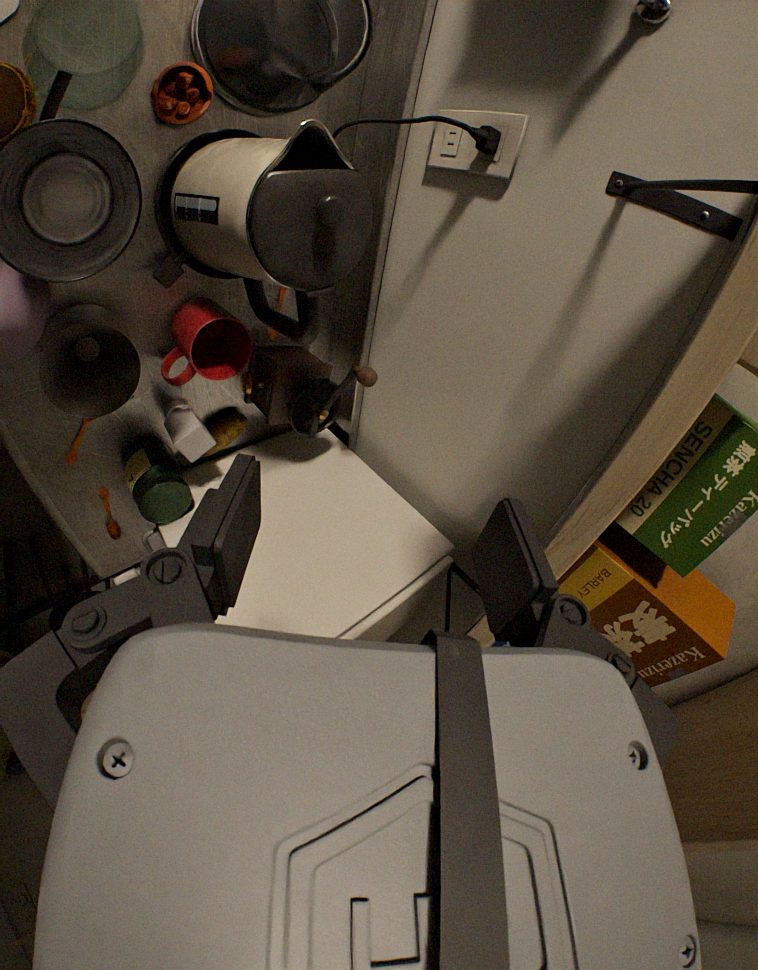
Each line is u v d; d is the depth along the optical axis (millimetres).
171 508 443
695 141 155
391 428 589
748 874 278
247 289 374
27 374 282
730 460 175
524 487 435
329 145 204
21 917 361
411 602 495
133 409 413
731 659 286
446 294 403
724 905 321
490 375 408
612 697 53
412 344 479
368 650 52
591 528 170
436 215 360
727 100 120
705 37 98
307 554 472
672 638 243
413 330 467
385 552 500
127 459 431
